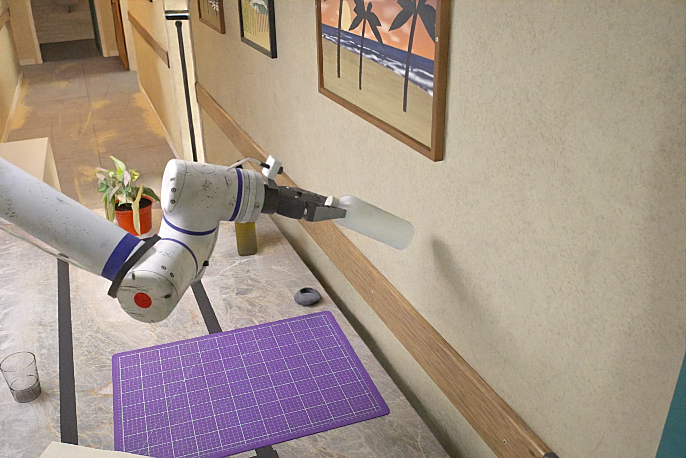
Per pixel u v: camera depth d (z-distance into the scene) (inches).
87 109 280.39
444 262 52.22
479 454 52.65
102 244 39.94
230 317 69.67
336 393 57.74
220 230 89.82
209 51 129.38
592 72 32.97
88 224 40.05
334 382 59.15
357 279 69.92
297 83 79.50
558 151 36.65
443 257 52.22
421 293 57.40
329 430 53.66
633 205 32.06
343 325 67.82
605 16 31.39
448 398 54.25
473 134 44.65
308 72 74.85
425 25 47.12
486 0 40.27
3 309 71.99
